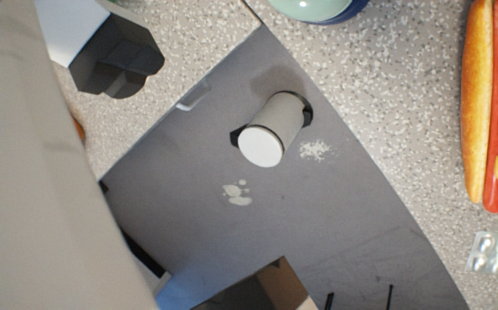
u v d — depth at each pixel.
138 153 2.183
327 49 0.253
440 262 1.531
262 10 0.258
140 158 2.207
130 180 2.448
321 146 1.477
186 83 0.342
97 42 0.075
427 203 0.289
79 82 0.077
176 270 3.062
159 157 2.096
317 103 1.361
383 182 1.430
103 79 0.079
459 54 0.205
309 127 1.449
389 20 0.217
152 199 2.456
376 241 1.658
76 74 0.078
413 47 0.220
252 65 1.397
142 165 2.246
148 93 0.377
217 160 1.855
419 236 1.504
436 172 0.267
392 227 1.553
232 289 0.058
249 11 0.264
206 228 2.338
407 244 1.569
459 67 0.210
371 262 1.769
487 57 0.159
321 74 0.268
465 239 0.290
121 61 0.078
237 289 0.057
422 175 0.276
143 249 3.137
